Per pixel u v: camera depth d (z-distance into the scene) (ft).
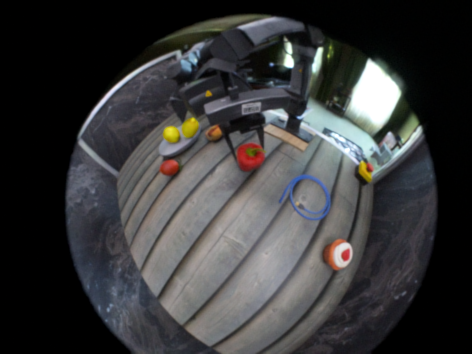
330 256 0.630
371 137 5.601
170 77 0.357
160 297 0.642
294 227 0.866
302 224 0.871
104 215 0.570
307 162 1.079
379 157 3.729
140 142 1.546
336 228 0.840
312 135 1.152
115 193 1.036
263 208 0.927
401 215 0.348
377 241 0.589
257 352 0.446
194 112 0.384
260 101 0.345
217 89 0.341
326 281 0.691
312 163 1.076
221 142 1.213
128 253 0.723
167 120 1.731
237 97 0.324
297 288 0.700
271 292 0.703
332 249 0.643
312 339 0.427
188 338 0.432
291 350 0.423
